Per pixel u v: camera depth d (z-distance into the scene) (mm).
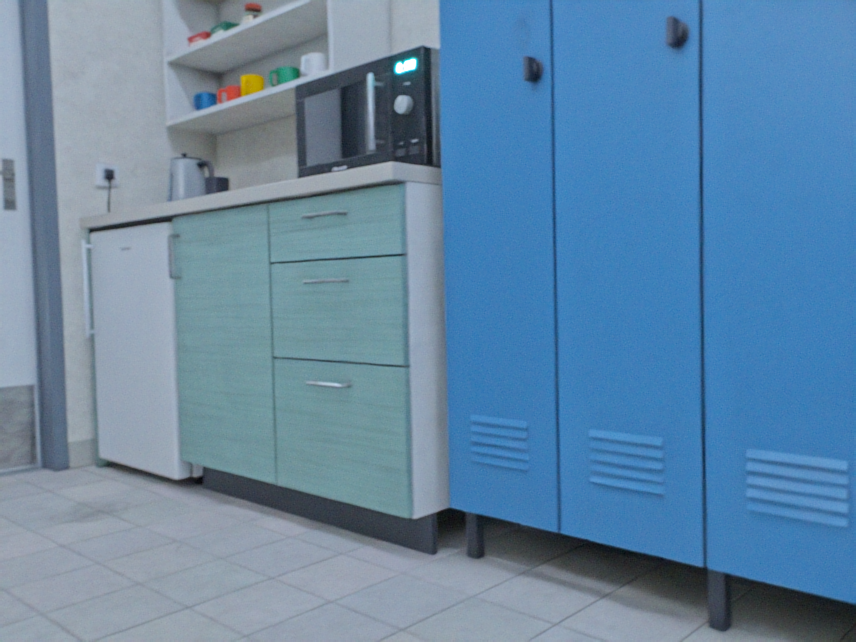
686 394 1381
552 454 1581
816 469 1241
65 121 2819
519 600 1556
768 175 1270
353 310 1859
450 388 1762
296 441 2035
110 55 2936
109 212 2908
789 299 1256
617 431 1478
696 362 1366
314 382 1914
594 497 1519
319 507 2103
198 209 2262
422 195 1785
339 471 1922
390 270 1767
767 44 1262
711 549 1364
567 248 1534
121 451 2705
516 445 1638
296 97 2151
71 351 2842
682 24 1351
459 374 1742
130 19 2991
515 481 1649
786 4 1241
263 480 2145
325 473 1959
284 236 2030
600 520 1512
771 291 1274
